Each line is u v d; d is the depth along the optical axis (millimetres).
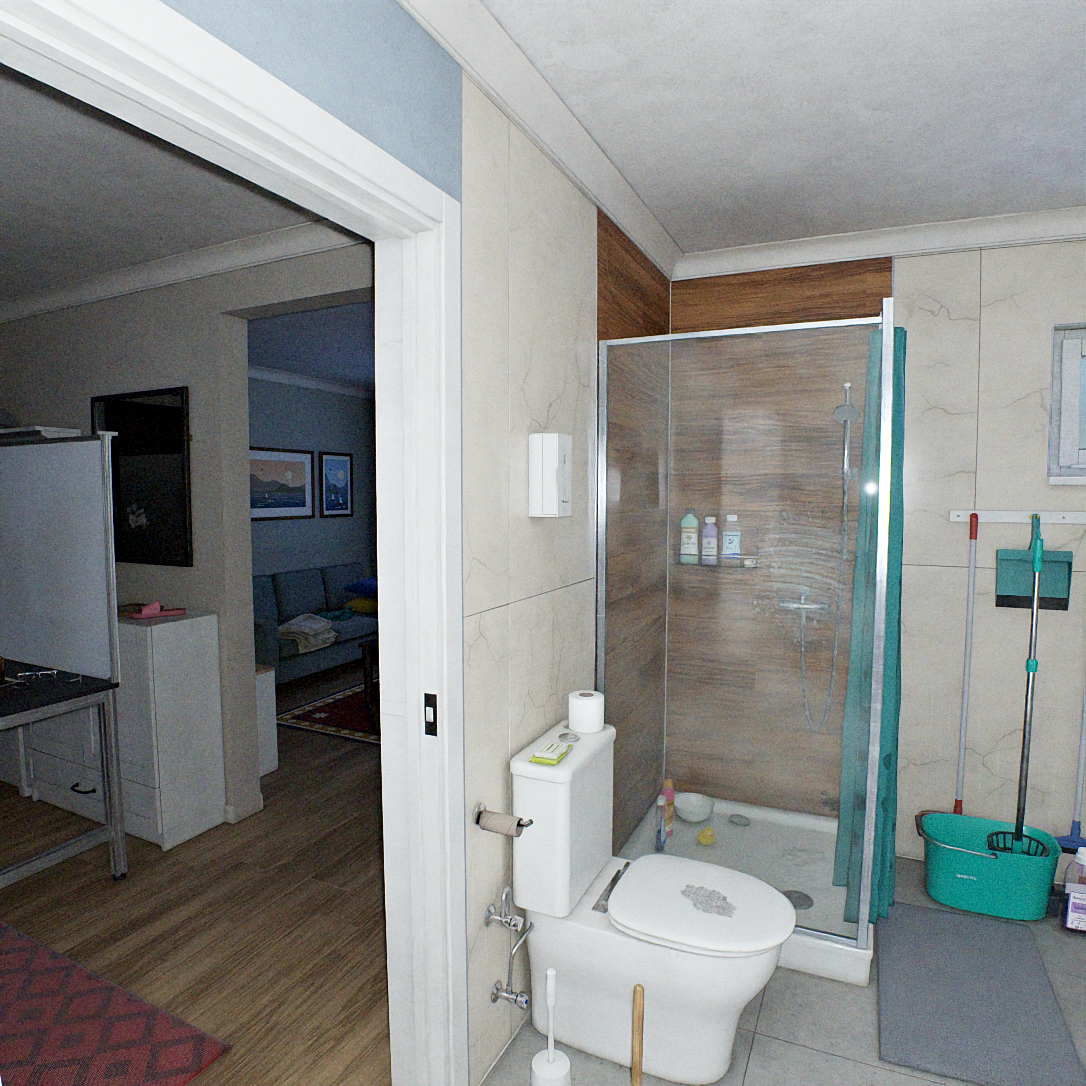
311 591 5856
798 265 2789
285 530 5952
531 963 1835
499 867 1741
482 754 1647
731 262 2893
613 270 2368
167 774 2790
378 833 2976
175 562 3068
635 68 1608
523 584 1817
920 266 2608
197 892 2495
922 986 1990
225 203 2367
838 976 2039
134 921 2305
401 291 1440
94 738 2918
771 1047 1786
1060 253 2409
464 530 1545
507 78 1603
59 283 3228
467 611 1567
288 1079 1674
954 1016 1862
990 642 2585
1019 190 2207
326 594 6048
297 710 4641
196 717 2914
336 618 5597
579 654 2187
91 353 3293
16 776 3234
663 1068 1684
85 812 3052
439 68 1393
